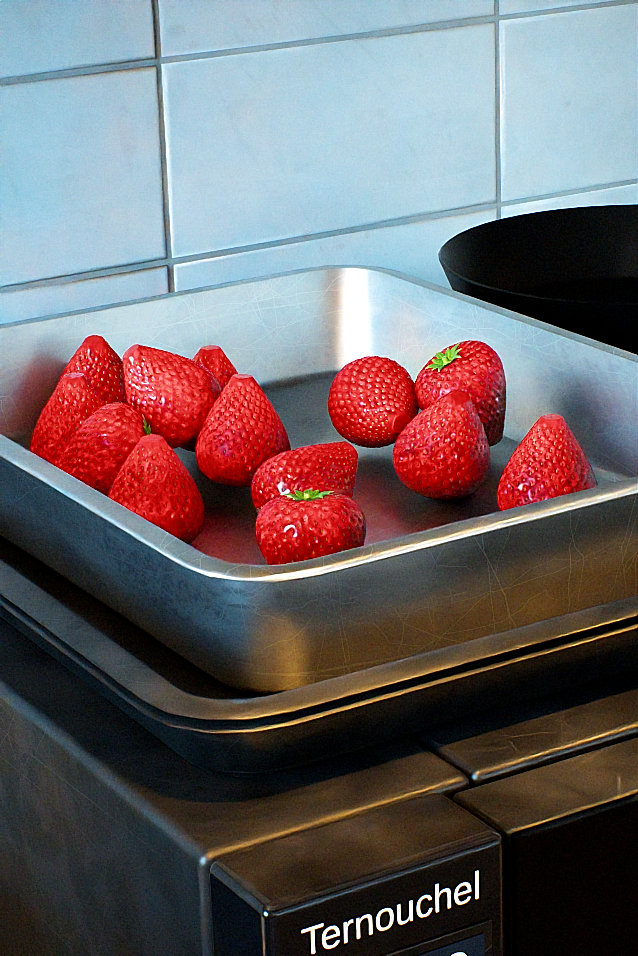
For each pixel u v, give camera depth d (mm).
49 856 741
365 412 898
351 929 630
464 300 962
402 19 1248
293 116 1230
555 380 915
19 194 1163
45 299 1185
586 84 1319
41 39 1148
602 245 1145
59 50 1154
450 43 1267
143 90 1182
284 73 1220
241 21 1201
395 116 1261
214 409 876
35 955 770
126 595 765
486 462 868
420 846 643
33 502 811
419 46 1257
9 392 951
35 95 1154
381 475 900
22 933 776
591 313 988
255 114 1218
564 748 699
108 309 968
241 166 1222
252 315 1003
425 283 989
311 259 1259
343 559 698
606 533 758
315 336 1020
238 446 867
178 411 877
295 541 752
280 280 1007
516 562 742
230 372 913
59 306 1190
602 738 705
